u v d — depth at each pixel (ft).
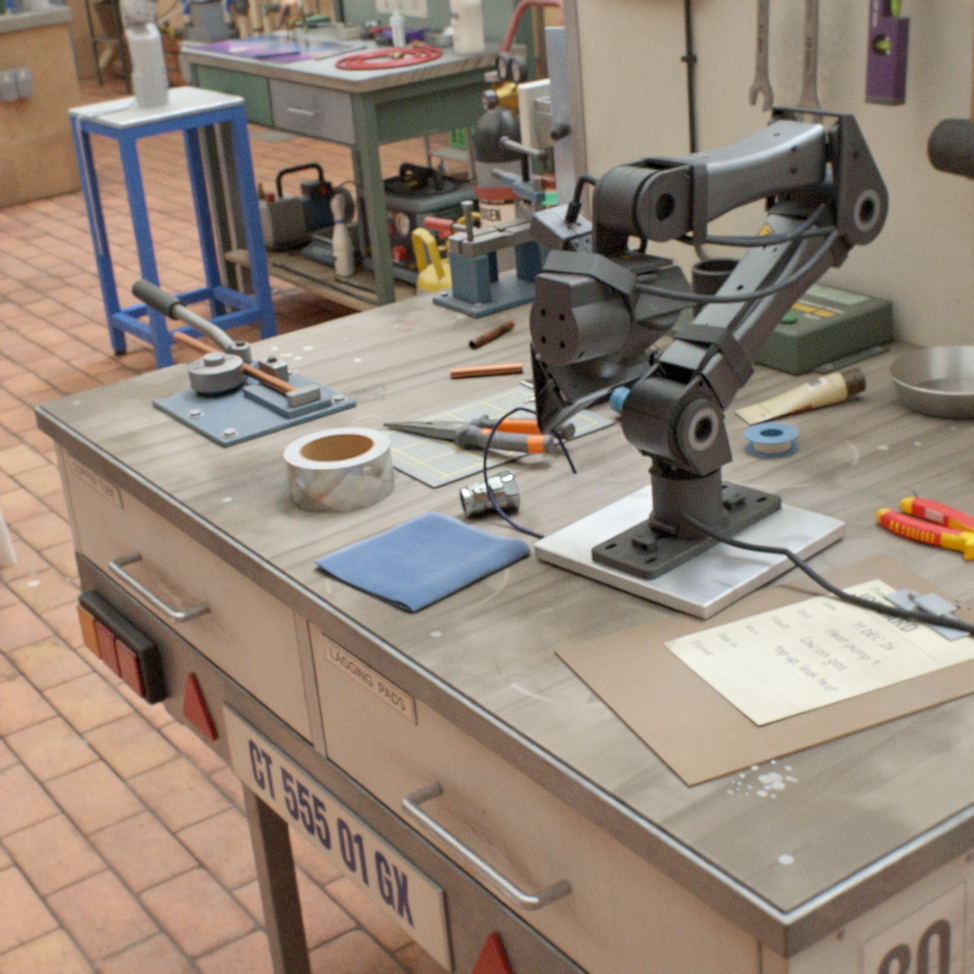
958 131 5.665
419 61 14.785
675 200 4.400
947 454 5.412
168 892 8.523
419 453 5.810
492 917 4.566
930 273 6.261
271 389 6.441
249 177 16.067
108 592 6.705
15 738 10.105
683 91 7.128
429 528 5.196
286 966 7.094
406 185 16.140
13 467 14.370
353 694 4.939
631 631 4.483
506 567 4.938
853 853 3.515
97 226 16.500
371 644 4.632
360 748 5.014
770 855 3.535
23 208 23.992
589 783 3.871
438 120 15.143
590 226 4.672
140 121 15.265
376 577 4.906
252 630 5.488
